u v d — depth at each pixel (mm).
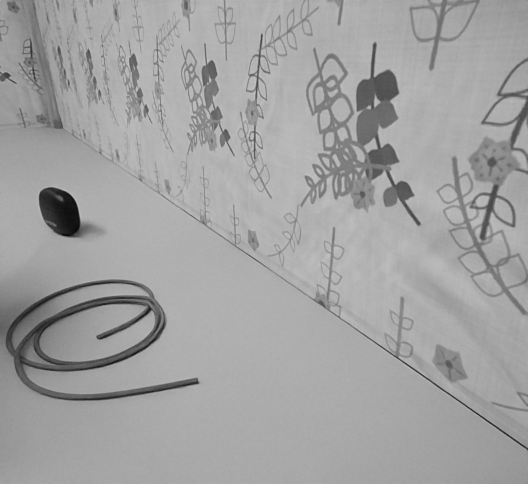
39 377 316
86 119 961
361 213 324
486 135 237
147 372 316
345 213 339
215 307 389
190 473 244
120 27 658
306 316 375
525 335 244
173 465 249
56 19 957
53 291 421
